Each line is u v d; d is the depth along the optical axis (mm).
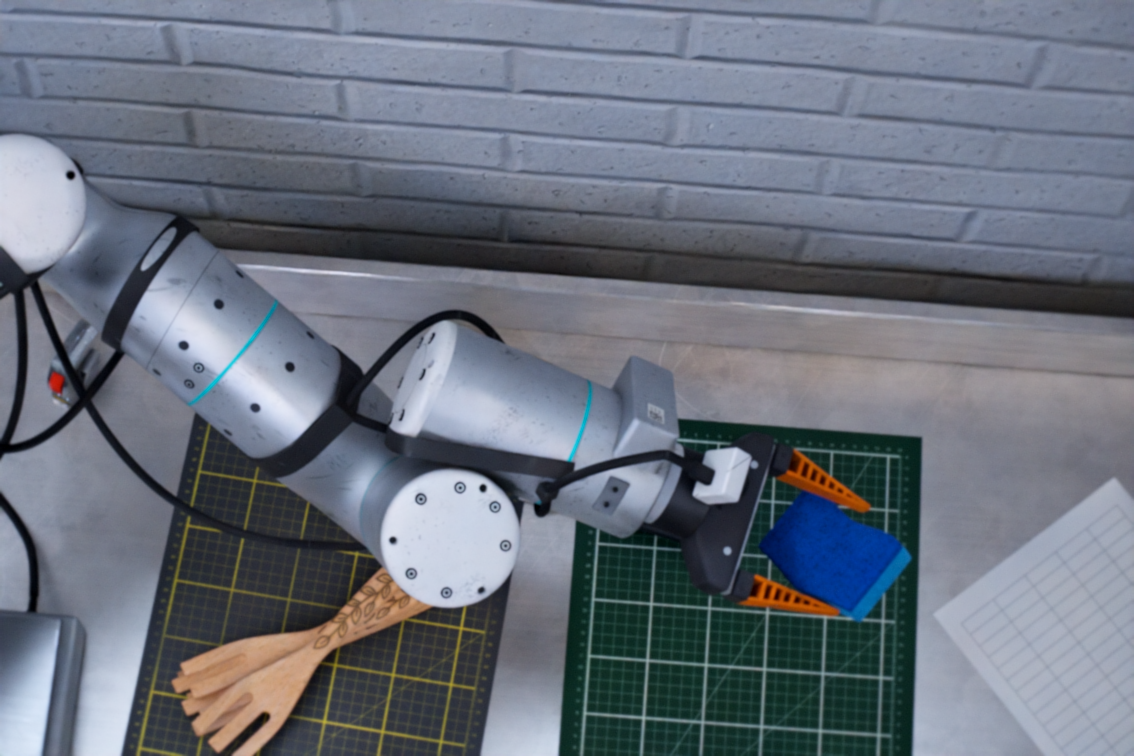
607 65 1876
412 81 1931
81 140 2091
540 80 1910
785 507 2133
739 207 2100
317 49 1894
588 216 2147
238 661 2071
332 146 2058
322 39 1877
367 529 1810
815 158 1996
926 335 2126
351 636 2072
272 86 1961
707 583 1785
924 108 1894
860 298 2104
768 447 1818
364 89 1952
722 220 2129
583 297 2113
